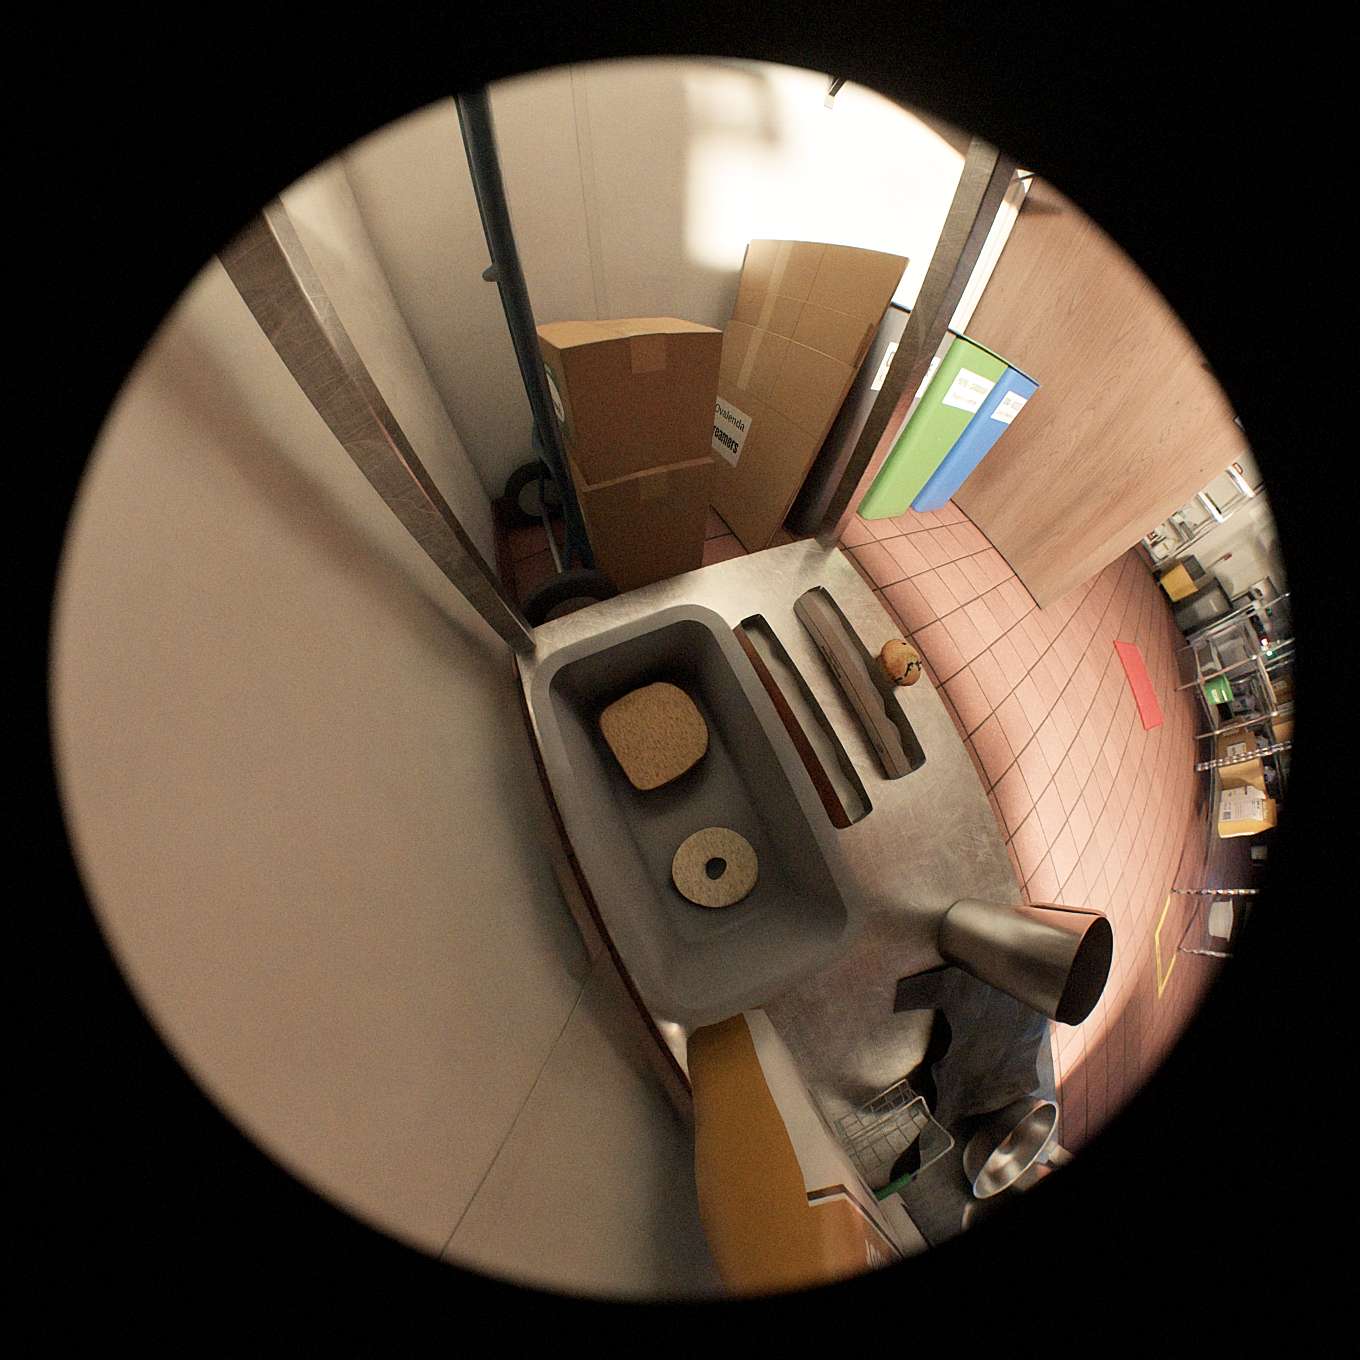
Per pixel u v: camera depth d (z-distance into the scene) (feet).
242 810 0.186
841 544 2.646
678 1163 0.399
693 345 0.899
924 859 1.077
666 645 1.169
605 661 1.095
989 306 1.138
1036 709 2.001
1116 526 1.229
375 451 0.448
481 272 0.804
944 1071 0.562
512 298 0.504
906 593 2.450
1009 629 2.358
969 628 2.331
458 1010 0.357
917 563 2.614
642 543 1.873
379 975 0.266
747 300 1.302
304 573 0.397
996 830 1.086
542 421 0.955
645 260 1.049
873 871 1.080
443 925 0.472
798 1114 0.340
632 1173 0.276
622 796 1.215
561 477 1.226
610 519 1.602
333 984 0.188
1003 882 0.972
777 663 1.382
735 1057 0.618
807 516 2.427
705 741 1.125
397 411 0.838
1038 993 0.347
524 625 1.360
